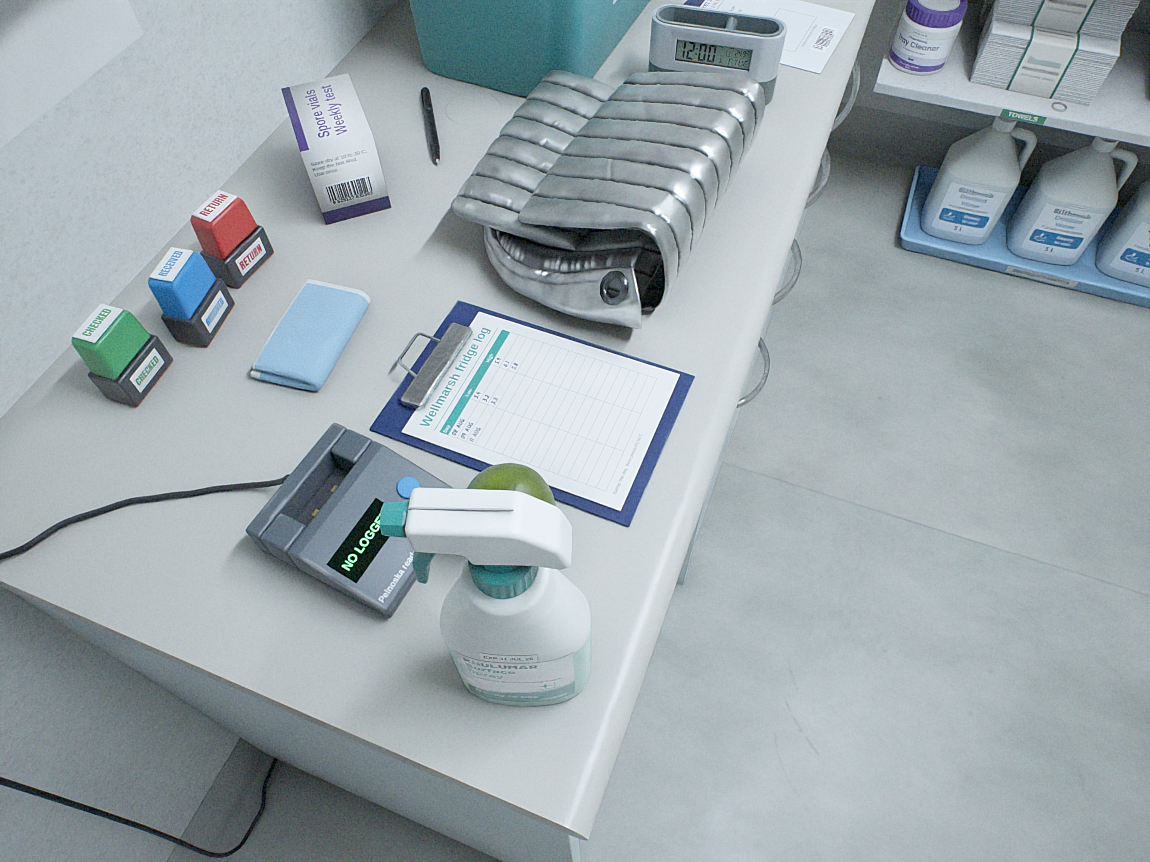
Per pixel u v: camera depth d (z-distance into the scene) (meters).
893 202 2.131
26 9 0.611
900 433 1.722
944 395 1.776
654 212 0.688
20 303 0.683
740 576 1.546
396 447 0.673
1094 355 1.830
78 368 0.727
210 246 0.743
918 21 1.609
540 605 0.423
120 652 0.842
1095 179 1.806
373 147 0.776
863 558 1.562
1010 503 1.623
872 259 2.014
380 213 0.836
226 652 0.577
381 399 0.701
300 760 1.160
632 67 0.974
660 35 0.885
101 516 0.641
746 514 1.621
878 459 1.687
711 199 0.739
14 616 0.776
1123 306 1.911
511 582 0.397
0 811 0.835
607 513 0.631
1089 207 1.835
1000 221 2.076
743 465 1.685
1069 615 1.490
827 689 1.423
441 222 0.826
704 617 1.502
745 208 0.829
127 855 1.074
